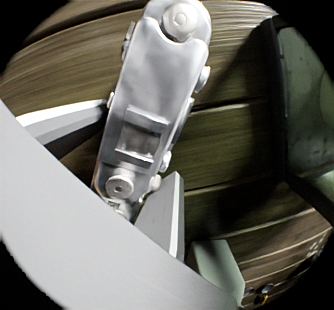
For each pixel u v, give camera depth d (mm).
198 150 141
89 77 110
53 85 110
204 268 156
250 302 319
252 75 118
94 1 89
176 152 140
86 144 131
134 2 93
